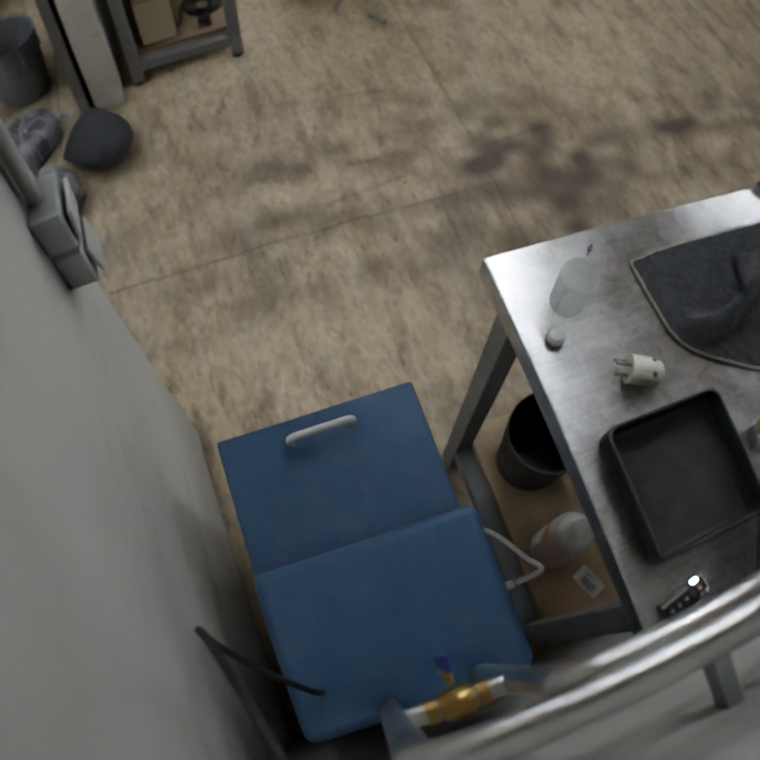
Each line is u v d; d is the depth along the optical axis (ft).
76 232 2.481
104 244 6.415
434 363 5.995
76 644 1.612
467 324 6.141
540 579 4.740
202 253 6.380
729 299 2.983
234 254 6.378
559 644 5.111
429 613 2.755
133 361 3.735
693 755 1.263
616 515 2.620
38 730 1.204
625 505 2.612
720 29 7.948
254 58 7.384
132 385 3.511
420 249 6.425
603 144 6.990
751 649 1.974
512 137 6.978
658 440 2.722
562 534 4.195
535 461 5.055
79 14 5.808
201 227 6.490
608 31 7.743
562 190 6.730
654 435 2.730
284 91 7.177
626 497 2.584
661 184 6.813
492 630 2.730
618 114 7.175
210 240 6.435
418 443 3.555
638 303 2.979
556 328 2.867
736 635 1.232
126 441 2.990
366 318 6.146
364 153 6.850
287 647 2.693
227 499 5.519
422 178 6.741
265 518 3.396
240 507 3.414
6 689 1.149
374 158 6.827
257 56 7.397
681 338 2.895
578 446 2.726
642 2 8.046
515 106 7.154
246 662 2.224
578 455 2.712
